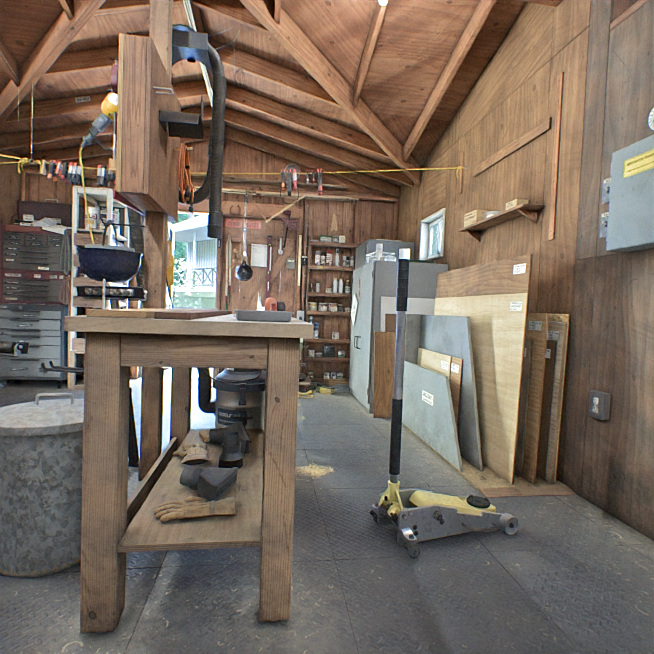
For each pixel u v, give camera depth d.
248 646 1.126
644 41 1.872
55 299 4.347
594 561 1.587
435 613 1.278
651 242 1.686
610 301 2.010
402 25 2.929
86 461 1.103
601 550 1.665
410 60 3.219
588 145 2.183
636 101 1.903
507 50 2.973
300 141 4.615
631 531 1.825
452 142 3.828
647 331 1.810
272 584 1.188
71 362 4.229
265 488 1.174
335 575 1.443
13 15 2.863
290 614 1.250
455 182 3.738
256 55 3.410
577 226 2.243
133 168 1.754
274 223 5.260
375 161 4.743
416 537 1.626
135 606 1.258
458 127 3.715
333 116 4.036
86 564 1.114
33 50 3.128
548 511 1.984
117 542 1.133
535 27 2.661
